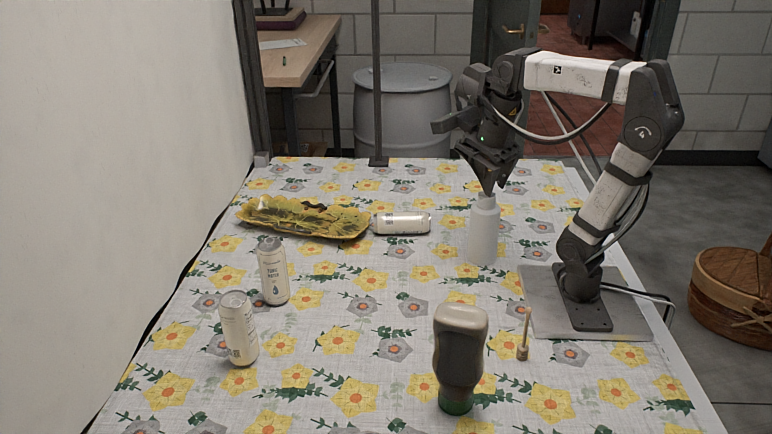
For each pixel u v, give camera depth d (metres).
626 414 0.826
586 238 0.951
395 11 2.947
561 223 1.316
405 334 0.985
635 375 0.893
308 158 1.670
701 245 2.547
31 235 0.692
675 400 0.848
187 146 1.167
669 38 2.936
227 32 1.405
